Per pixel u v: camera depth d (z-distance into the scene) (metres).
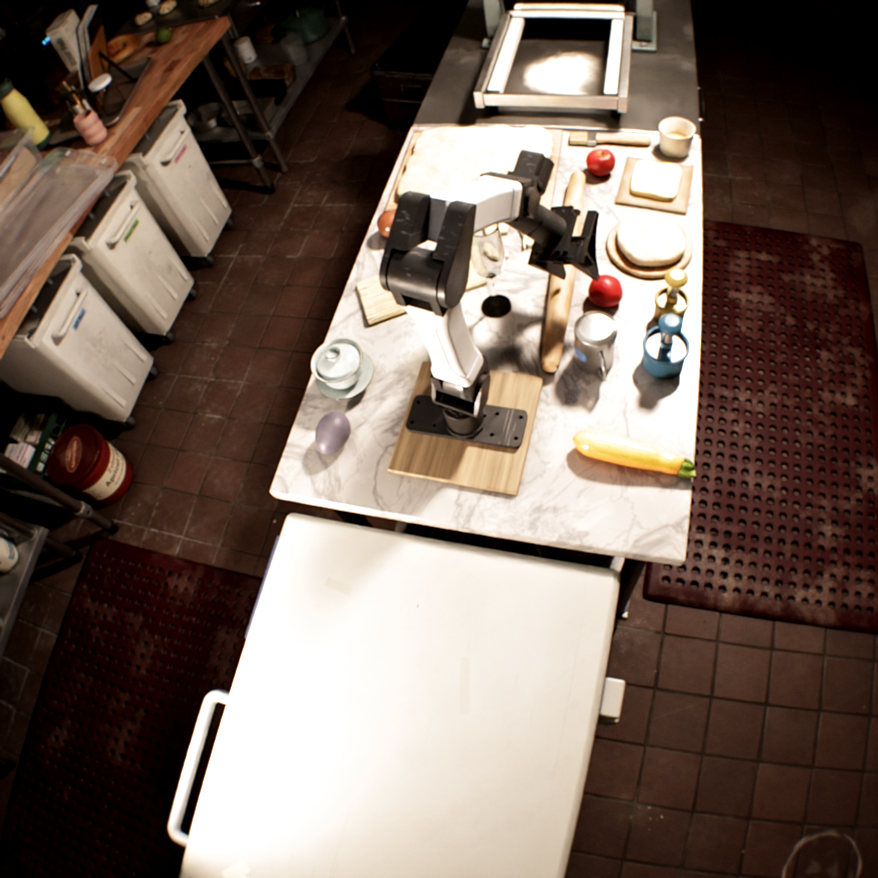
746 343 2.053
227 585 2.009
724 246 2.258
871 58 2.695
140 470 2.299
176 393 2.431
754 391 1.970
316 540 1.092
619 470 1.011
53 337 1.859
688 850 1.434
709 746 1.549
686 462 0.966
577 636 0.941
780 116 2.557
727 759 1.523
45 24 3.071
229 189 2.969
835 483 1.787
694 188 1.255
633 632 1.730
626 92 1.293
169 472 2.270
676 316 0.981
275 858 0.862
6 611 1.824
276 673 0.998
